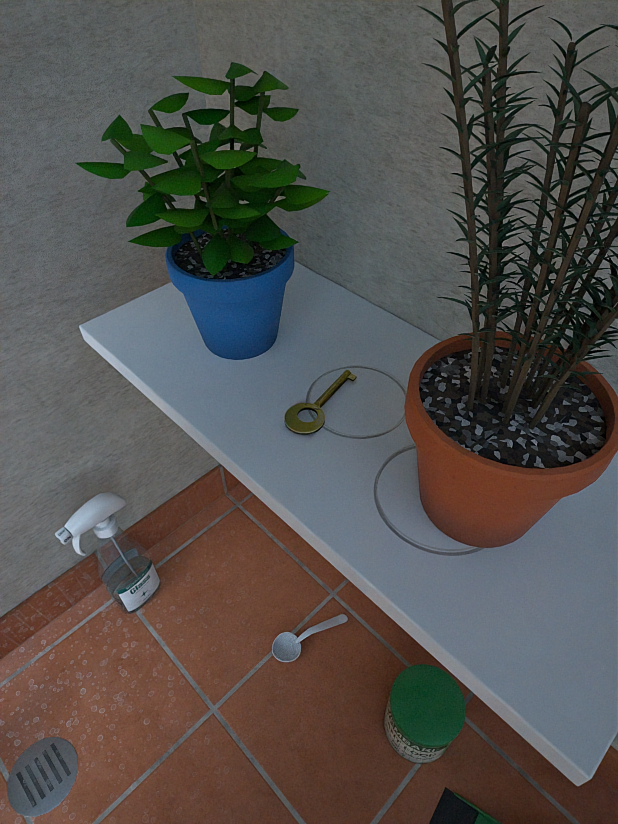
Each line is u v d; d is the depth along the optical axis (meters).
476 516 0.337
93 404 0.714
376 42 0.421
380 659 0.825
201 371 0.502
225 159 0.362
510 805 0.699
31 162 0.513
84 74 0.507
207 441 0.446
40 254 0.564
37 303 0.589
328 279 0.610
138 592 0.851
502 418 0.322
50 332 0.617
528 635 0.333
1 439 0.644
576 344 0.264
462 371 0.352
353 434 0.447
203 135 0.625
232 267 0.462
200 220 0.398
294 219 0.599
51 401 0.666
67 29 0.479
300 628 0.859
